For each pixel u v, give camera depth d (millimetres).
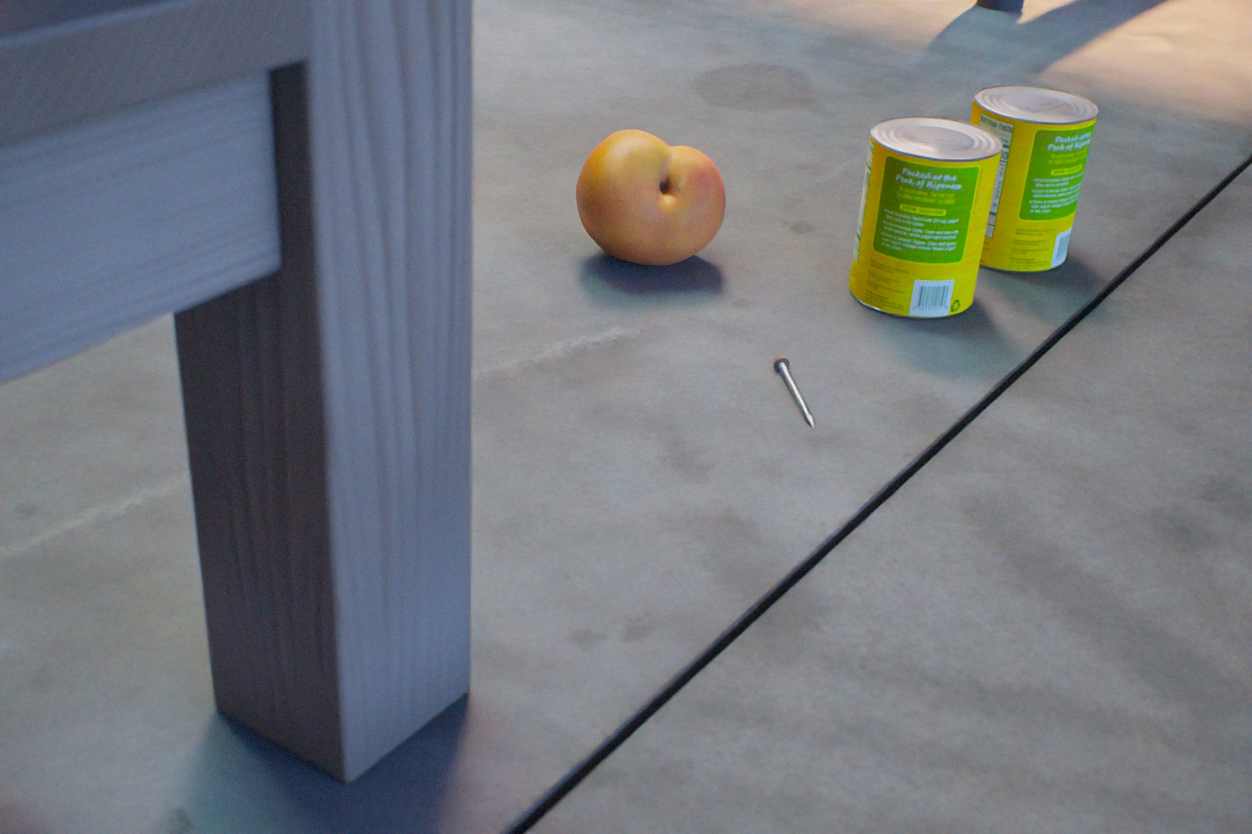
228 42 370
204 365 491
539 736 575
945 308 908
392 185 453
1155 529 724
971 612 658
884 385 835
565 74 1287
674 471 745
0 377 379
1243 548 714
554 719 583
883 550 696
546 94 1238
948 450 777
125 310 405
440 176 471
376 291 464
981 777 569
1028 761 578
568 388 811
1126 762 581
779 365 839
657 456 756
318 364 458
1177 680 626
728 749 574
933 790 561
